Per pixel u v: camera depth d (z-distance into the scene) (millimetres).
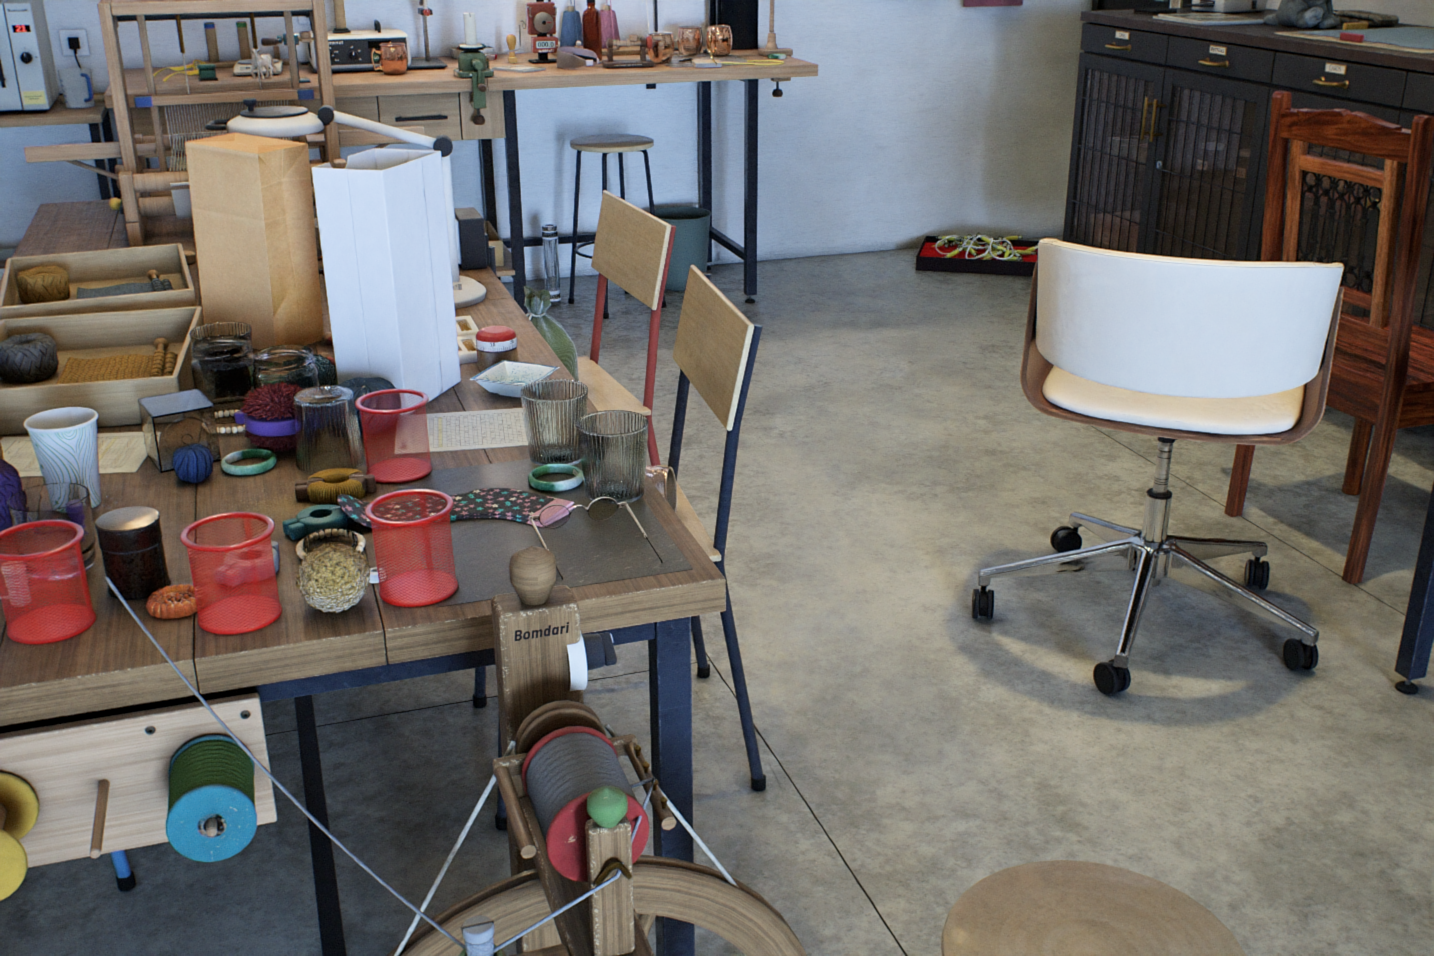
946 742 2562
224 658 1375
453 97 4673
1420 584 2632
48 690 1331
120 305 2345
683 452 3887
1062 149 6142
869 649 2877
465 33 4586
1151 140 4503
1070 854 2264
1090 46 4827
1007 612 3021
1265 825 2332
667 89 5505
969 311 5168
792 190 5821
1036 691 2724
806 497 3596
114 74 2955
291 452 1866
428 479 1777
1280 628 2950
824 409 4203
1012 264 5626
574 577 1522
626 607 1495
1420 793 2412
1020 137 6057
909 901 2161
